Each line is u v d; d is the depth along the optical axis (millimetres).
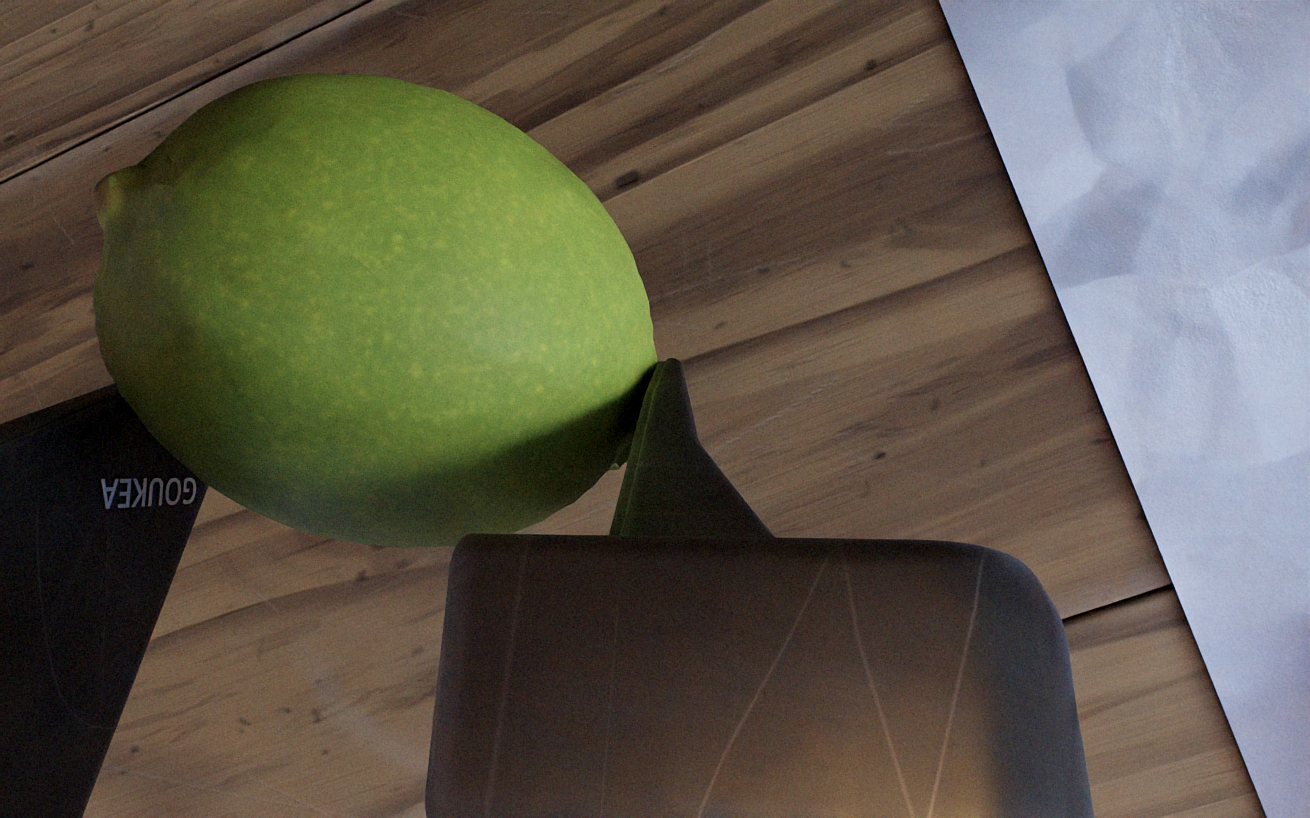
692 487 96
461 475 120
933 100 197
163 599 145
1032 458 195
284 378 110
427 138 118
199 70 226
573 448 126
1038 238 194
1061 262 193
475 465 119
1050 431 195
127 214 119
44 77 233
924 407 199
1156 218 190
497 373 116
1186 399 189
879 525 201
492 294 115
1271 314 186
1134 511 192
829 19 200
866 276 200
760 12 203
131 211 118
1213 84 187
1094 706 195
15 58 234
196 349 111
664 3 206
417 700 220
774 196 203
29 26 233
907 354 199
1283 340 186
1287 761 188
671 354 208
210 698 229
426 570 219
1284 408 186
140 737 233
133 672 139
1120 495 193
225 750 229
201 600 229
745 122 204
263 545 226
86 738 131
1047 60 192
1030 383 195
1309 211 185
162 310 111
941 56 197
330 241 110
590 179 210
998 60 194
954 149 197
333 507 120
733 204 205
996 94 194
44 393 235
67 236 233
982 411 197
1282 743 188
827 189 201
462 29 214
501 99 213
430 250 113
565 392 122
